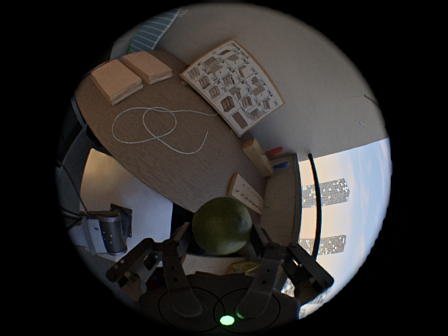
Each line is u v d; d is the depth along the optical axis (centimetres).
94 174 12.5
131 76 13.5
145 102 21.2
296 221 39.4
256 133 65.9
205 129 37.6
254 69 29.5
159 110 24.5
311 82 24.0
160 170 23.6
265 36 13.7
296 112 42.3
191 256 23.0
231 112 42.7
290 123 49.5
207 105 41.0
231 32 15.8
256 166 60.4
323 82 19.4
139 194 23.4
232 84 34.5
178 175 27.1
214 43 23.1
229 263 32.0
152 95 22.8
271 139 64.9
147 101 21.7
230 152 45.7
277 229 45.0
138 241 18.5
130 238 17.0
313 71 18.3
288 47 14.4
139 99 19.5
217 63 27.7
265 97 38.1
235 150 48.8
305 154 61.2
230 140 47.6
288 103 40.5
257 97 38.3
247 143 53.6
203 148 35.3
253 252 44.2
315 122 40.0
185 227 8.9
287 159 69.1
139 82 16.9
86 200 8.4
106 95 9.1
